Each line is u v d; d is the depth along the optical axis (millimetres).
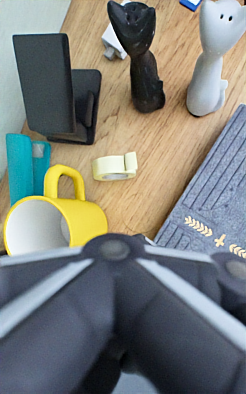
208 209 198
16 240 197
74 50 257
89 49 253
